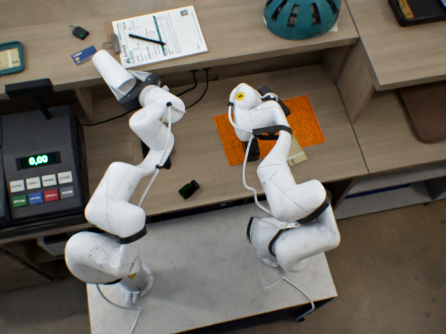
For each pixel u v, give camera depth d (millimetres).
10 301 2373
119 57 1579
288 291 1696
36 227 1581
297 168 1774
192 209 1885
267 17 1612
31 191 1559
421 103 1899
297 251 1174
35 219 1570
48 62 1569
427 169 2222
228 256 1745
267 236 1361
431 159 1799
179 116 1247
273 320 2160
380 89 1581
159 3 3203
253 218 1488
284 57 1955
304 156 1789
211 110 1873
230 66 1934
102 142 1805
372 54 1605
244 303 1675
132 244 1114
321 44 1632
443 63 1595
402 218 2592
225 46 1609
